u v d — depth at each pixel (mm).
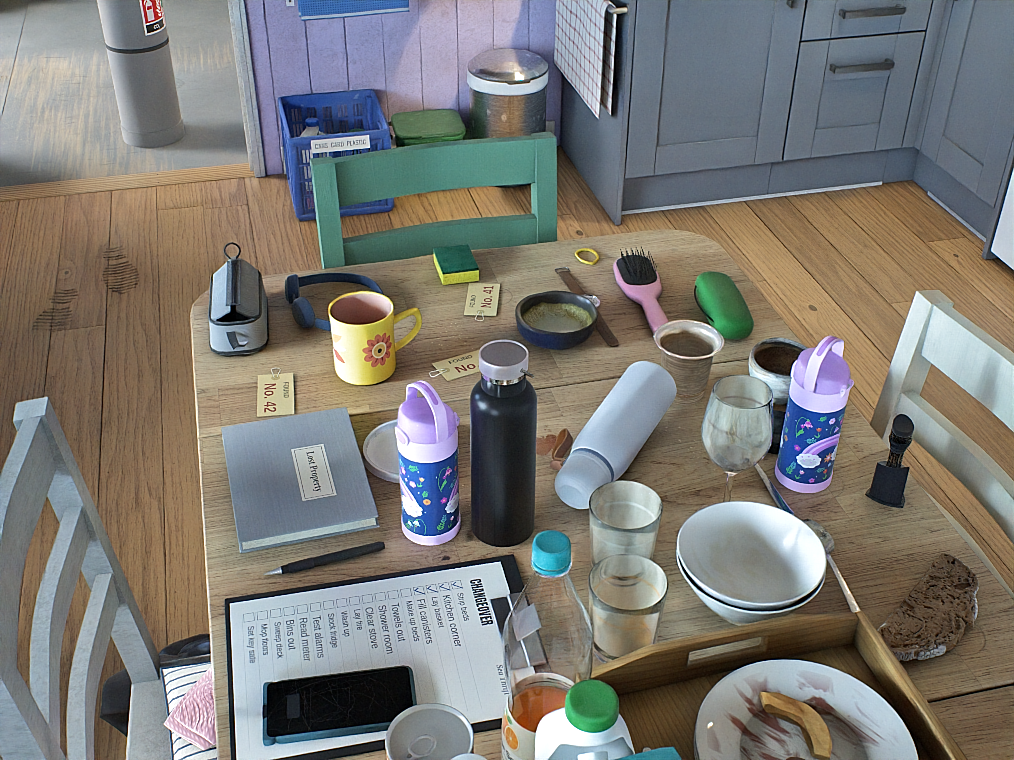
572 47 3542
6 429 2740
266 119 3738
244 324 1636
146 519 2492
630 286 1798
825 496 1426
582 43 3440
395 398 1583
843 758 1083
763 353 1593
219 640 1234
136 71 3855
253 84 3652
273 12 3557
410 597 1280
